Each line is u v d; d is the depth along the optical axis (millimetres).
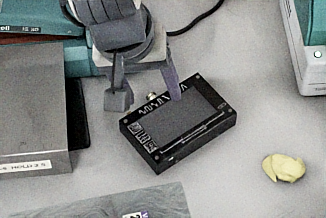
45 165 933
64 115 938
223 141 988
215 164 968
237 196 942
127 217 915
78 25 764
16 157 910
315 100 1027
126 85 913
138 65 832
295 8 1007
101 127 999
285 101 1025
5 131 924
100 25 746
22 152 907
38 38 1009
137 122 969
